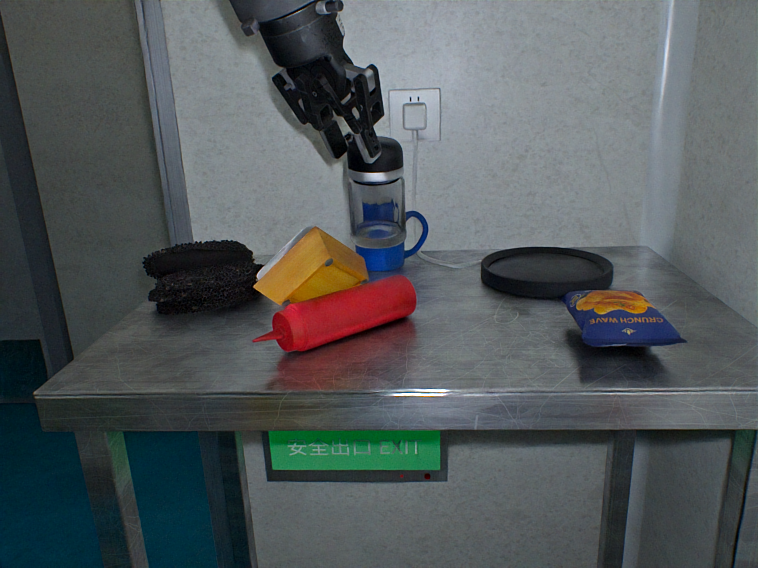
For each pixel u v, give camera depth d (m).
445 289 0.867
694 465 0.967
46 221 2.290
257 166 1.074
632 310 0.643
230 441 1.130
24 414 2.430
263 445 1.226
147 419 0.621
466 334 0.714
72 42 2.085
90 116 2.159
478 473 1.241
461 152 1.046
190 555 1.664
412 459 1.213
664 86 0.991
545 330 0.716
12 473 2.056
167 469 2.042
